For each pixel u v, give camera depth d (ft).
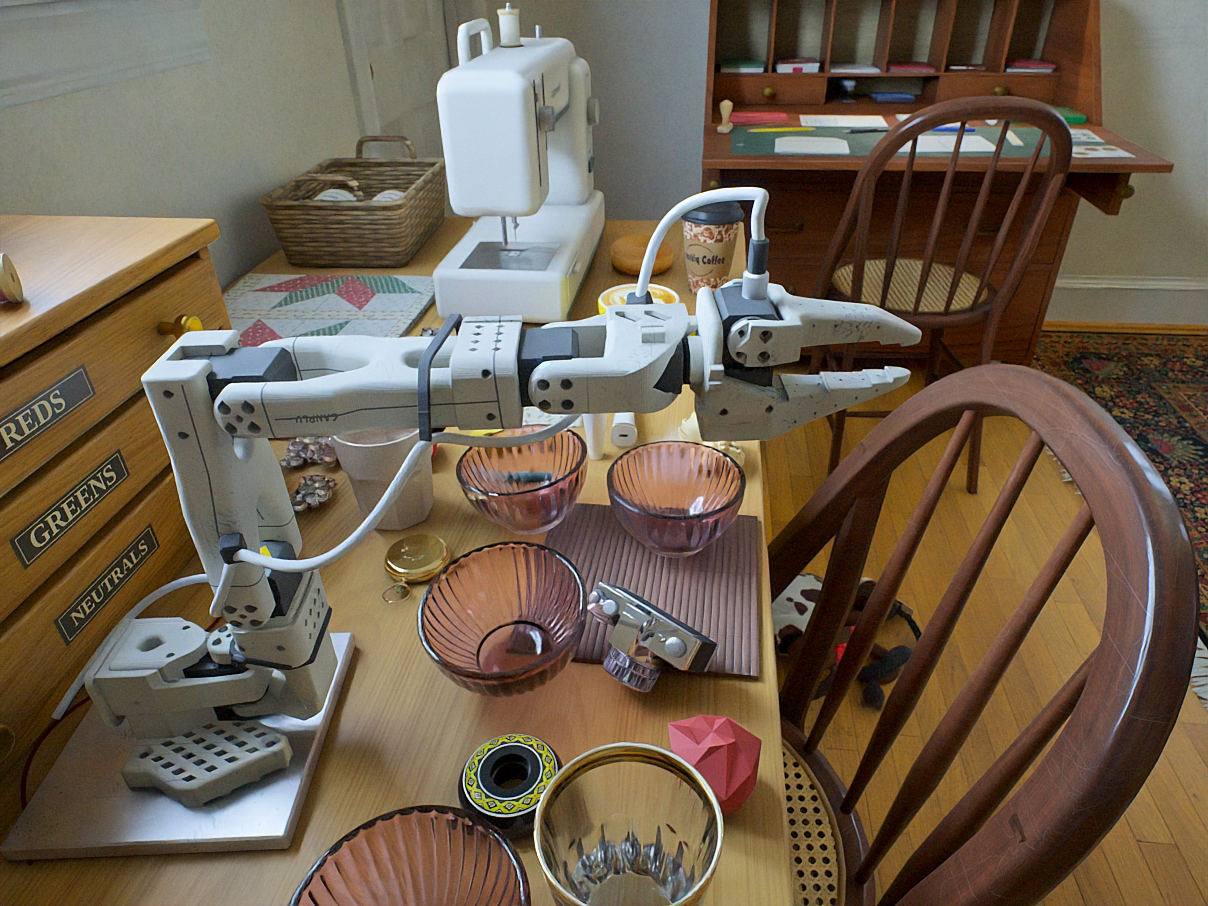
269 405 1.104
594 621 1.866
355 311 3.421
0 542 1.492
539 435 1.262
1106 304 9.077
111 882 1.378
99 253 1.850
